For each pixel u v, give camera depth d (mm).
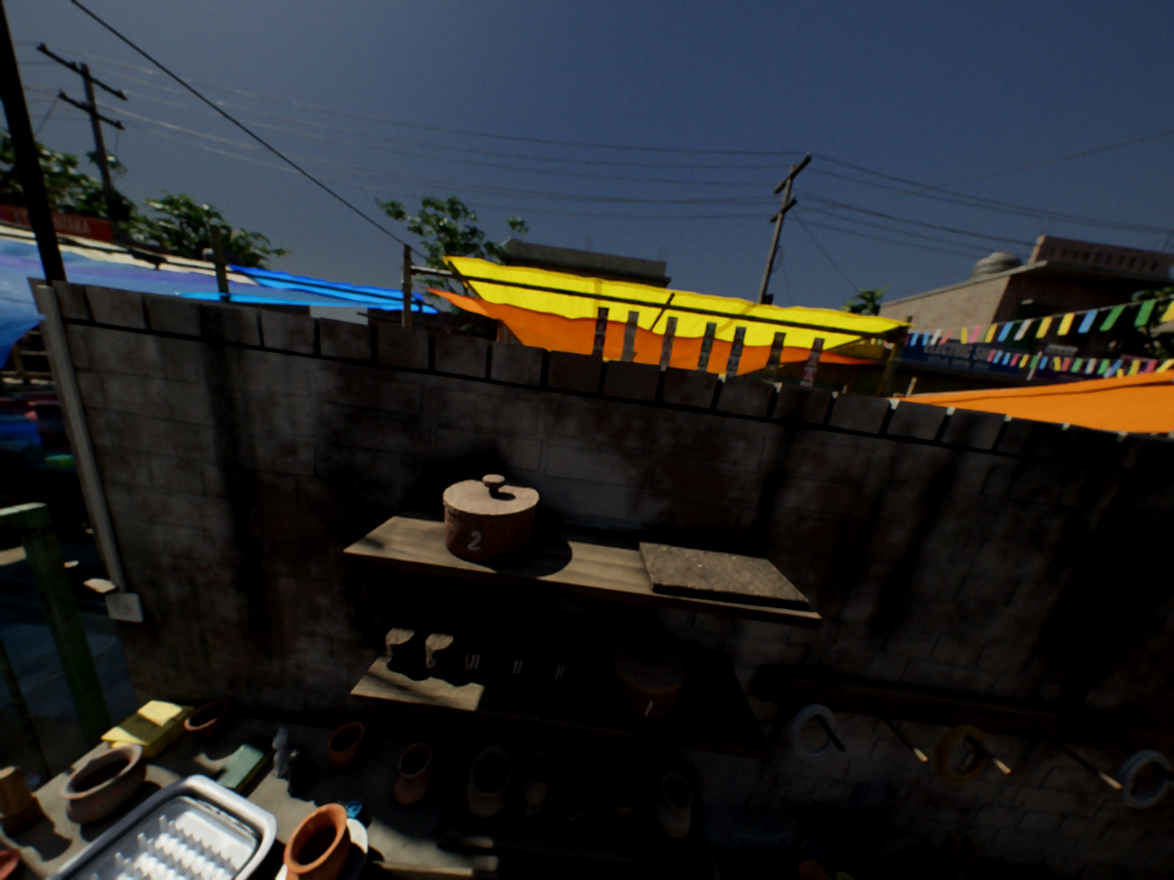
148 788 710
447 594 782
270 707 894
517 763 834
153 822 638
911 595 742
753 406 656
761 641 788
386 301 4155
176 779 731
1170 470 656
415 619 783
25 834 626
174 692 889
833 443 670
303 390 678
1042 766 854
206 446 714
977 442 658
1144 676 779
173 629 836
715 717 648
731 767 892
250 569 783
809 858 965
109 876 571
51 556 727
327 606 808
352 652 836
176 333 668
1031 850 927
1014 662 780
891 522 707
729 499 706
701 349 2020
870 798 901
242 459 717
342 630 820
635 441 680
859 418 654
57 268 642
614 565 594
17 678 1591
